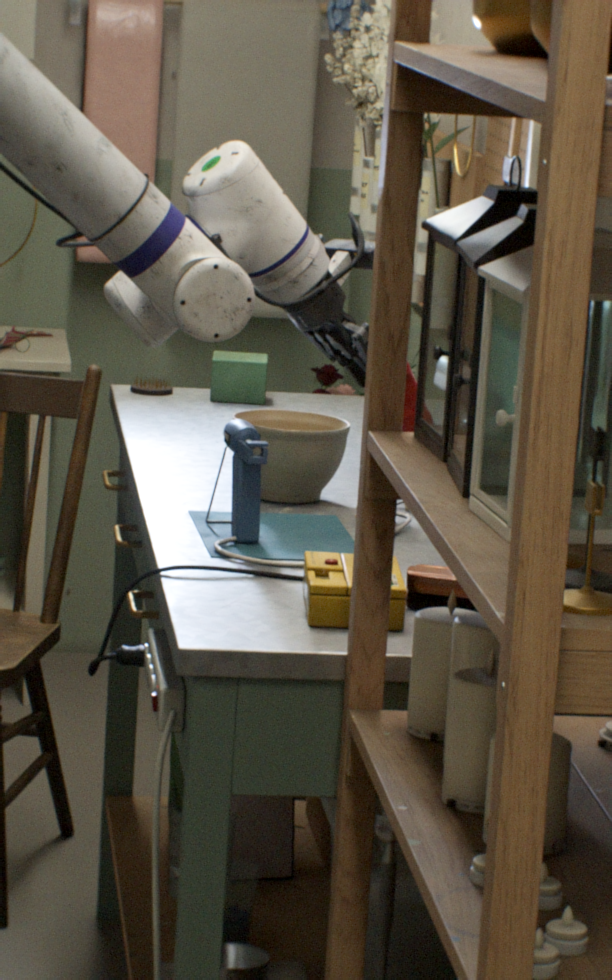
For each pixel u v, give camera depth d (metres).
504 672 2.253
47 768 5.257
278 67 6.440
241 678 3.206
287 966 4.072
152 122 6.287
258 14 6.411
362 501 3.081
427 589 3.393
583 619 2.298
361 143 6.029
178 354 6.546
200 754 3.219
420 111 2.983
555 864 2.656
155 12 6.247
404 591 3.292
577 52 2.141
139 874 4.518
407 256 3.032
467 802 2.787
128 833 4.711
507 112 2.994
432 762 2.948
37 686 5.128
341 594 3.290
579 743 3.051
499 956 2.279
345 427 3.955
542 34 2.655
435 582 3.390
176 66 6.414
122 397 4.704
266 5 6.299
